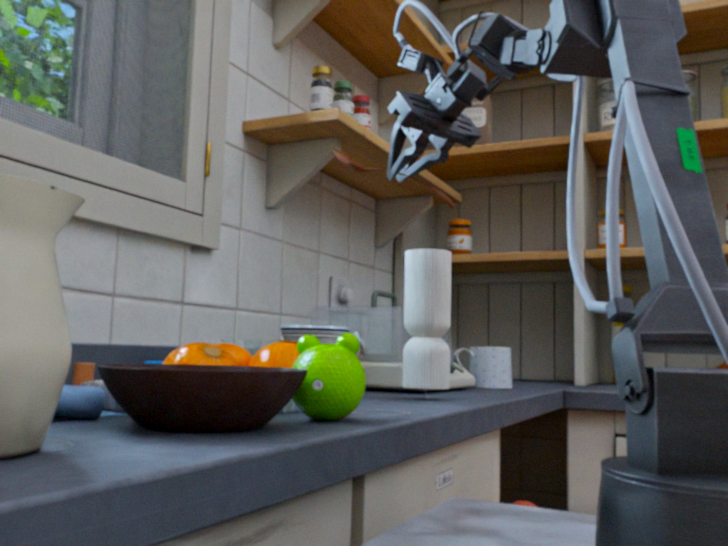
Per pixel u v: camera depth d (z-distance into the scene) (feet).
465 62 2.812
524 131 6.985
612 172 1.428
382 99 6.235
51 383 1.382
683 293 1.350
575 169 2.074
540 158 6.356
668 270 1.388
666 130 1.526
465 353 6.989
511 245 6.910
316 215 5.183
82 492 1.092
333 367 2.154
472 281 7.001
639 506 1.214
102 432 1.782
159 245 3.657
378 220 6.116
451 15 7.476
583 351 5.636
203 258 3.980
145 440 1.653
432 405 3.037
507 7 7.211
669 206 1.141
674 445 1.258
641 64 1.591
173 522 1.275
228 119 4.227
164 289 3.684
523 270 6.654
